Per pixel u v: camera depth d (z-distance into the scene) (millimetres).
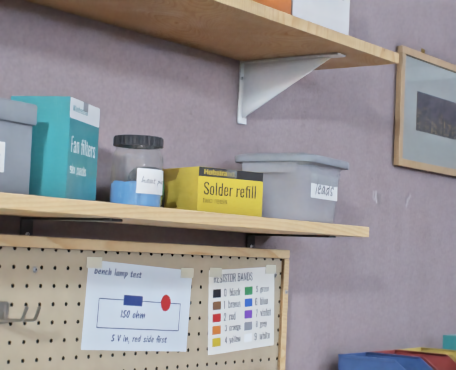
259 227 1641
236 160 1849
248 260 1920
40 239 1523
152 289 1717
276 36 1715
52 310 1548
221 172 1656
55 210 1310
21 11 1538
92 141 1463
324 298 2162
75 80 1621
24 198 1271
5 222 1512
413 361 2161
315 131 2139
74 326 1583
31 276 1517
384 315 2351
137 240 1727
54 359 1551
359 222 2270
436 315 2545
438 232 2556
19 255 1500
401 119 2382
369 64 1922
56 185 1378
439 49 2565
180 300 1772
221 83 1901
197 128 1848
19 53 1534
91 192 1464
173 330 1757
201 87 1857
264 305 1957
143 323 1700
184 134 1821
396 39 2400
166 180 1699
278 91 1900
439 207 2560
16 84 1530
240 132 1944
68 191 1383
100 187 1662
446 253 2588
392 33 2386
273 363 1979
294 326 2077
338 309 2203
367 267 2295
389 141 2373
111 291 1644
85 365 1600
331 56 1841
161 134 1774
